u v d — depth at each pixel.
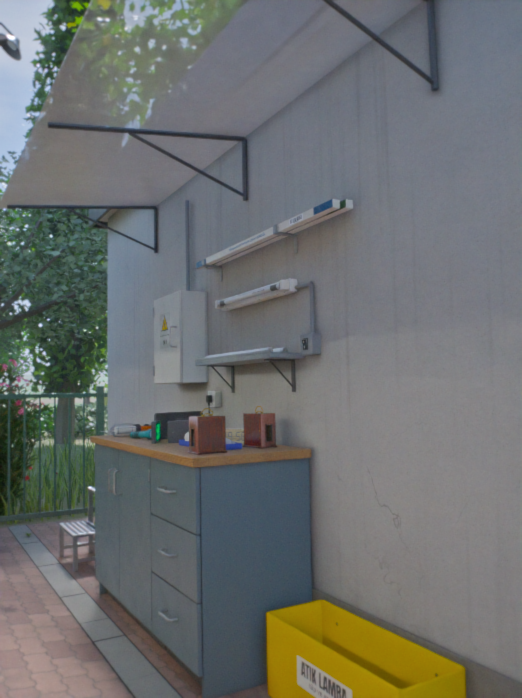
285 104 2.661
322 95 2.440
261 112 2.716
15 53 3.320
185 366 3.263
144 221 4.297
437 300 1.886
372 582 2.122
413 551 1.953
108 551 3.138
